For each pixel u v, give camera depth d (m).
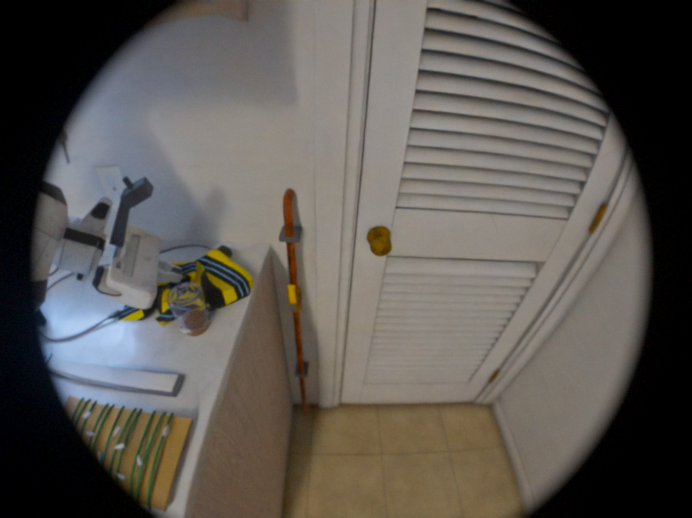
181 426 0.330
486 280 0.808
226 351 0.443
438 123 0.539
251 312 0.557
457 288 0.827
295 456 1.079
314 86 0.478
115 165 0.570
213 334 0.468
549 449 0.867
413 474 1.037
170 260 0.628
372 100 0.508
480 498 0.952
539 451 0.918
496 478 1.011
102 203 0.396
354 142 0.547
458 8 0.407
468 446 1.126
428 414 1.246
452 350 1.029
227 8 0.327
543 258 0.744
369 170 0.594
